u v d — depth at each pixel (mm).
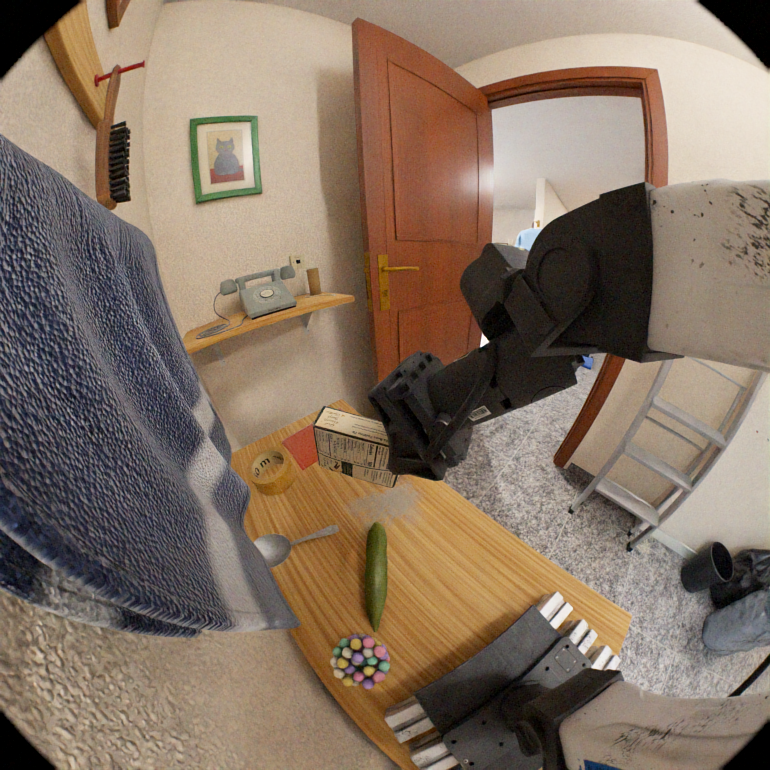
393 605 245
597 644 124
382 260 650
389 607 242
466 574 275
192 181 335
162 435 102
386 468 255
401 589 265
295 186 546
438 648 186
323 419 243
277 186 511
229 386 729
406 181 545
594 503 864
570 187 1607
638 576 470
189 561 61
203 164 321
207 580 63
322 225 687
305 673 155
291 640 205
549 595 208
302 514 376
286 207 572
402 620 225
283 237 624
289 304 546
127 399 74
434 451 127
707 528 313
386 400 165
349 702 123
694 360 369
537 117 649
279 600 115
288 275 603
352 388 1165
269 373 827
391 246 647
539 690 78
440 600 246
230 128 294
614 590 477
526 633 158
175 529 65
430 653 181
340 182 629
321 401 1065
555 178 1519
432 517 367
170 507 69
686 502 434
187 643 69
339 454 252
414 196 592
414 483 432
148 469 64
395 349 875
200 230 436
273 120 355
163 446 99
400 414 167
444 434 124
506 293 115
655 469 502
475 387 118
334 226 718
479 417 156
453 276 893
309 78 295
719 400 318
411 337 902
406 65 263
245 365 744
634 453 584
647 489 667
